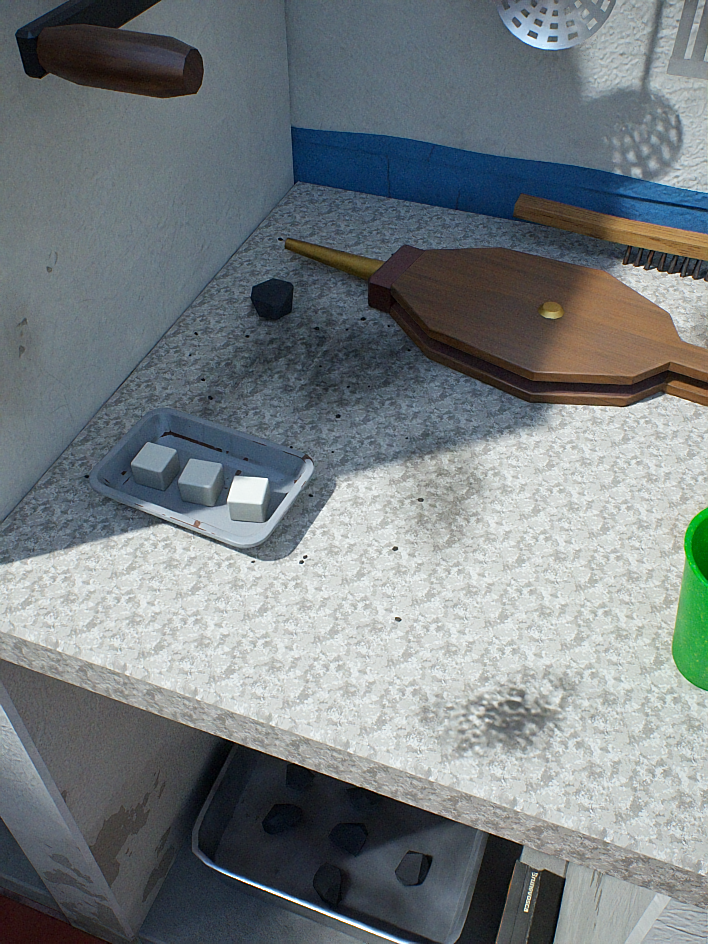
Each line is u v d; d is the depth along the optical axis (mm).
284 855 1210
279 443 710
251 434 717
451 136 921
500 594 605
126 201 707
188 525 617
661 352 736
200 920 1156
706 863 480
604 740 530
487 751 525
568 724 537
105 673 578
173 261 801
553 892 1180
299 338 806
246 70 841
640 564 623
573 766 518
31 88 573
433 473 686
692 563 489
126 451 676
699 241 851
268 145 927
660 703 547
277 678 560
